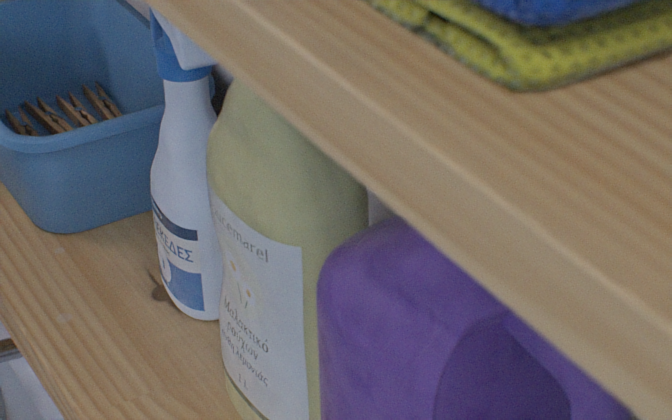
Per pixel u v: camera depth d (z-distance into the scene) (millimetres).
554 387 575
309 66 402
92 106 1135
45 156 927
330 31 414
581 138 356
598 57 378
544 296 328
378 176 384
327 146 407
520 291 336
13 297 918
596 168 343
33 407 1514
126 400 826
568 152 350
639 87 379
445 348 527
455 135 359
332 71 393
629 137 356
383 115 372
